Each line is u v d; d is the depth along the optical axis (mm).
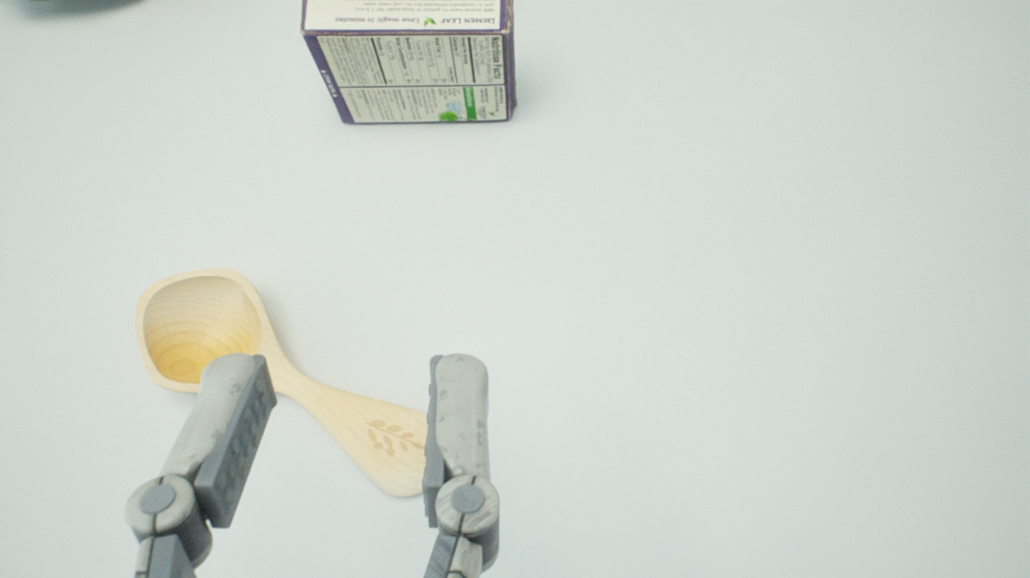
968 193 340
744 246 335
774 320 325
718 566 296
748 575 295
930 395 314
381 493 308
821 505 302
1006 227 335
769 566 295
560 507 304
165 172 354
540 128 355
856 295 327
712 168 347
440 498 131
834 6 372
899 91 357
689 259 334
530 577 297
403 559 300
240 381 153
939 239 334
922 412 312
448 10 292
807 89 358
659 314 327
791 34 367
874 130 351
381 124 358
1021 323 322
